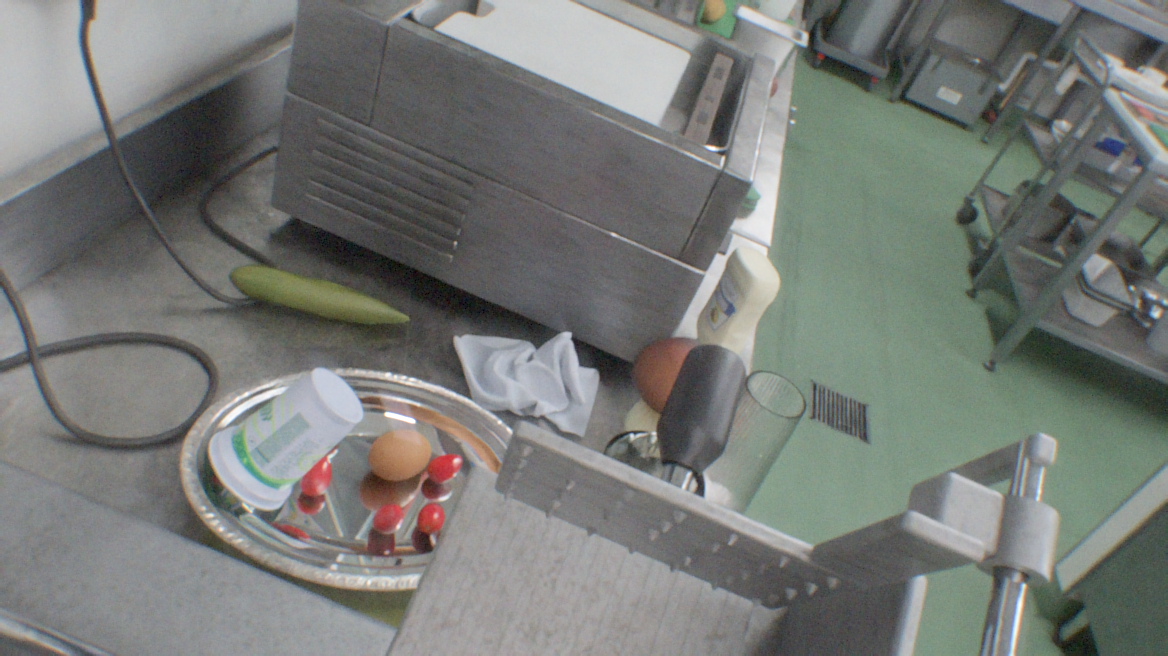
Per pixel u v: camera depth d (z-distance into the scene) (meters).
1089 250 2.808
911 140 4.847
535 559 0.433
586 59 0.967
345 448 0.753
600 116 0.806
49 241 0.784
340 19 0.813
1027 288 3.160
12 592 0.503
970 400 2.925
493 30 0.941
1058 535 2.514
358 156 0.885
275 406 0.646
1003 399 3.004
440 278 0.949
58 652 0.464
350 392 0.681
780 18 2.236
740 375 0.406
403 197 0.904
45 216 0.764
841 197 3.890
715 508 0.340
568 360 0.873
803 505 2.247
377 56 0.825
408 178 0.885
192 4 0.890
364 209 0.918
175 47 0.892
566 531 0.442
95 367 0.737
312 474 0.692
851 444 2.516
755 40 1.898
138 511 0.650
